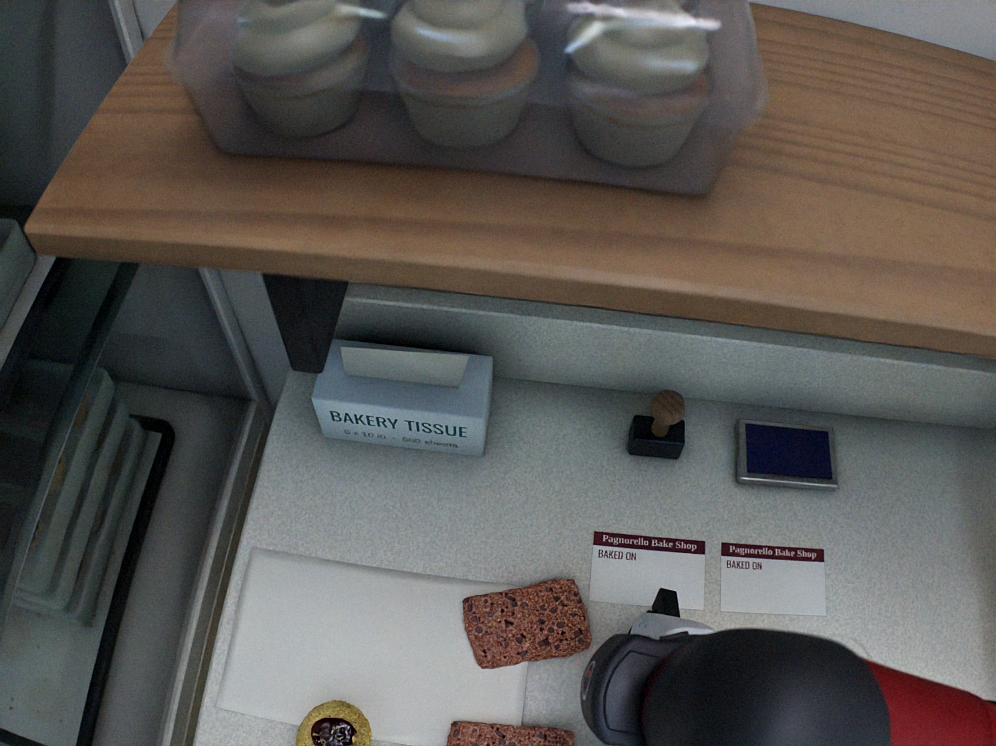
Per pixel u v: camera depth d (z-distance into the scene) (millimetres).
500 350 752
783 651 301
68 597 671
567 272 319
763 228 335
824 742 268
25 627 704
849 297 316
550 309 713
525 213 334
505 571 681
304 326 437
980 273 328
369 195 338
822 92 396
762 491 729
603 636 651
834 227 338
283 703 606
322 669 625
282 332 445
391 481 725
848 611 662
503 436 755
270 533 691
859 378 723
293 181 342
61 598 659
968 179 366
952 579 677
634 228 332
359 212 332
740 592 673
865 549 696
